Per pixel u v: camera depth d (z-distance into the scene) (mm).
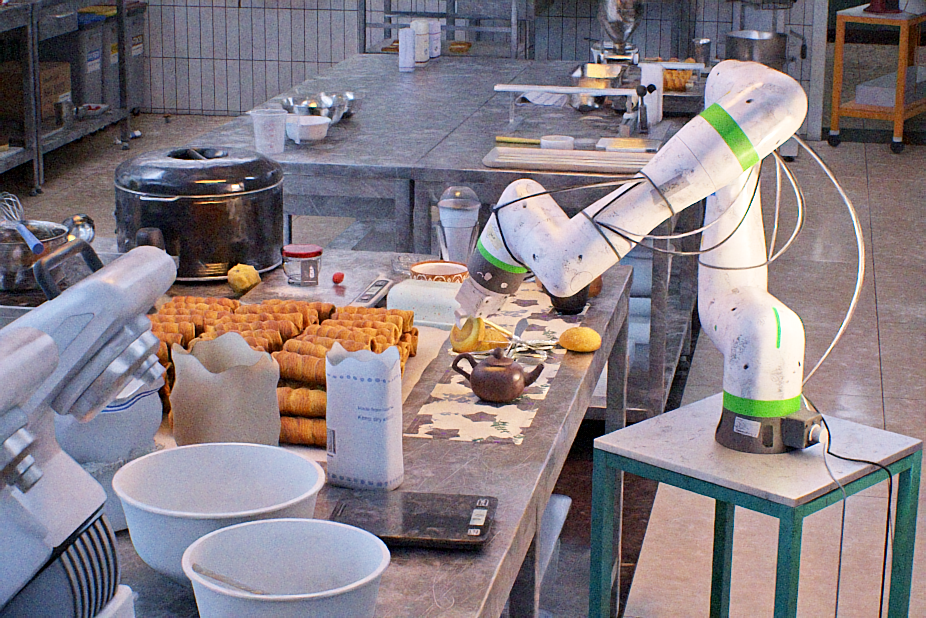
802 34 10279
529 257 3195
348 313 3369
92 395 1795
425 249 5187
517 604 2888
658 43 10440
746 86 3154
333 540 2296
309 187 5204
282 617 2101
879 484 5206
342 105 5627
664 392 5341
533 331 3562
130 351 1802
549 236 3172
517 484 2776
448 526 2559
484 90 6441
